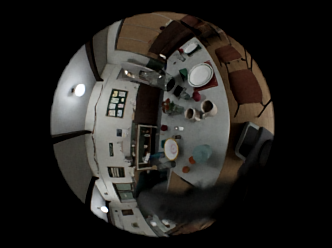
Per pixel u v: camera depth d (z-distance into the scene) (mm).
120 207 1568
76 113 903
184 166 456
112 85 2086
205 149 301
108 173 1870
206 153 290
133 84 2573
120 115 2351
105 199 1264
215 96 340
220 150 287
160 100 2640
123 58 1754
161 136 864
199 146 336
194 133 472
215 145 322
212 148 335
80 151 1051
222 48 259
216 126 333
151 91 2560
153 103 2605
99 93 1809
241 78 244
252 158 89
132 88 2572
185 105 576
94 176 1423
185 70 558
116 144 2255
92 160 1567
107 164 1945
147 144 2666
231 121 660
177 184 1324
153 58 2031
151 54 1806
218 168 263
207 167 329
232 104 638
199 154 311
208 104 368
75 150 773
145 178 75
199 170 371
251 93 188
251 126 283
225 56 297
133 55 1717
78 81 579
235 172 417
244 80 219
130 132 2554
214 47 576
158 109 2694
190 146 485
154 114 2639
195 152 334
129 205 1965
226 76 638
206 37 552
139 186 55
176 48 1227
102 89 1862
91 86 1407
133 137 2635
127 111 2513
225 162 627
